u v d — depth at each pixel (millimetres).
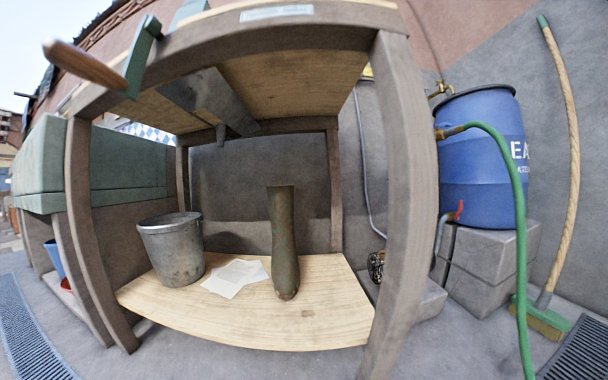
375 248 696
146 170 469
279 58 254
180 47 135
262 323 252
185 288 336
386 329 144
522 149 211
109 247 278
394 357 141
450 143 421
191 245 379
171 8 680
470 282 291
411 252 135
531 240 196
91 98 143
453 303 325
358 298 310
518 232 125
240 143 700
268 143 696
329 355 281
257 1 129
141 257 395
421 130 130
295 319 265
